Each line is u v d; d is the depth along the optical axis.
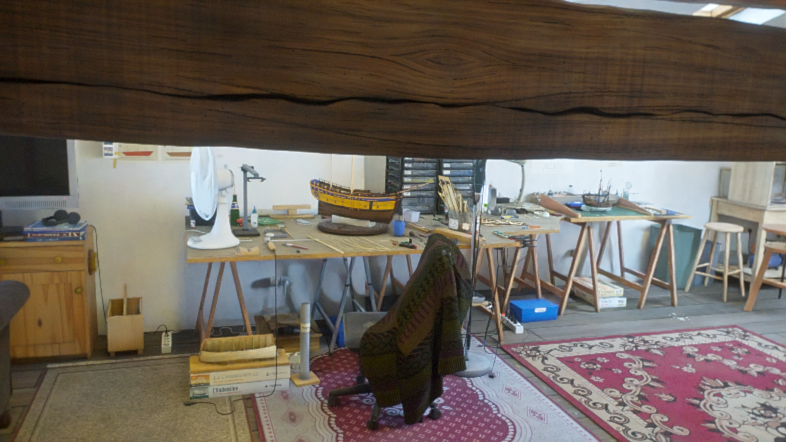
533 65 1.105
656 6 4.333
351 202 4.080
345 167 4.801
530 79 1.108
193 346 4.198
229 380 3.491
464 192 5.030
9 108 0.886
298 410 3.384
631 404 3.600
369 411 3.401
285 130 1.004
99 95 0.916
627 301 5.525
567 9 1.109
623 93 1.170
